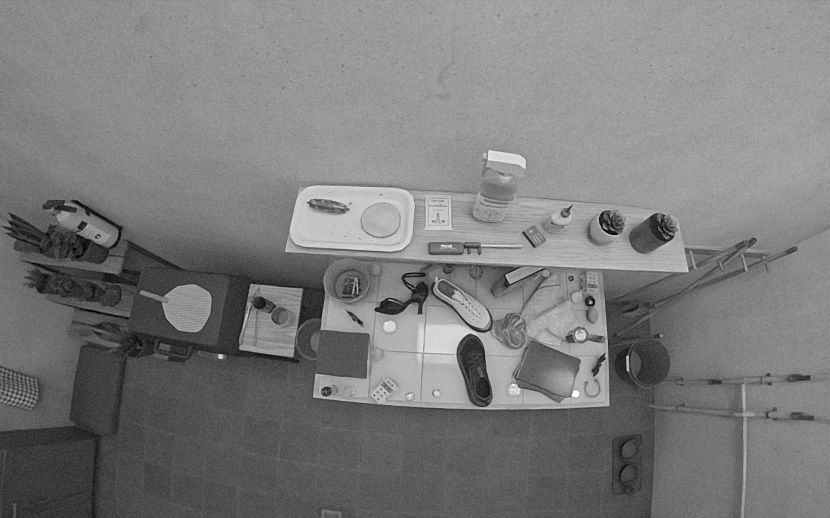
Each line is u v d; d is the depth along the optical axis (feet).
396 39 1.558
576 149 2.288
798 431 2.874
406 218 2.874
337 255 2.820
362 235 2.859
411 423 6.258
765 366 3.687
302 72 1.777
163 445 5.895
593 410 6.267
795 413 2.890
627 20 1.284
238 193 3.233
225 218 3.863
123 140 2.332
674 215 2.940
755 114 1.624
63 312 5.977
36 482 3.865
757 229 3.130
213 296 4.210
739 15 1.082
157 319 4.077
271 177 2.921
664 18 1.223
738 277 4.477
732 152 2.015
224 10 1.349
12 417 4.301
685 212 2.972
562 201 2.981
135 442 5.864
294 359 6.472
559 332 4.303
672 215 2.940
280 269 5.959
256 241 4.594
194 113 2.081
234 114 2.112
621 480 5.672
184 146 2.455
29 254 4.805
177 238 4.700
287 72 1.773
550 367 4.188
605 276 5.220
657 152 2.182
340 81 1.847
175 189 3.176
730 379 4.200
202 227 4.193
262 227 4.079
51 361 5.515
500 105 1.963
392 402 4.167
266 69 1.744
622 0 1.193
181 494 5.522
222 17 1.386
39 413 4.973
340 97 1.974
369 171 2.778
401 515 5.575
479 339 4.287
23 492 3.541
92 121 2.063
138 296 4.189
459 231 2.874
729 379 4.223
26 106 1.783
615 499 5.541
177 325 4.032
